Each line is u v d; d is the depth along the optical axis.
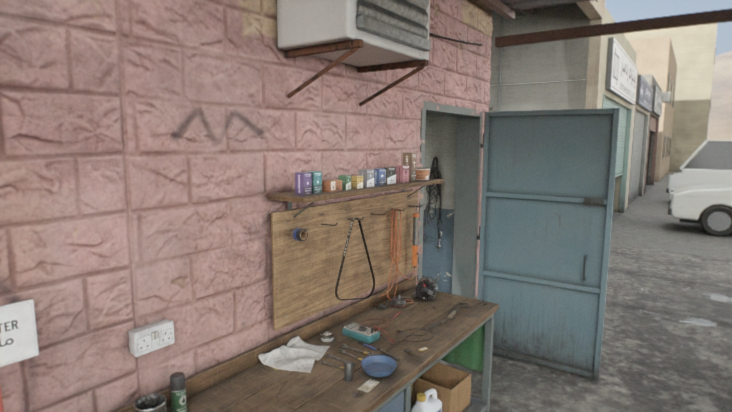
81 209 1.414
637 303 5.338
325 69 1.909
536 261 3.784
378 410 1.803
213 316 1.840
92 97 1.411
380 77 2.654
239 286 1.941
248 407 1.675
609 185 3.399
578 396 3.357
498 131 3.844
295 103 2.114
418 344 2.215
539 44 8.613
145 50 1.534
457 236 4.100
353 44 1.804
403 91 2.876
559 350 3.755
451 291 4.257
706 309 5.135
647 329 4.581
